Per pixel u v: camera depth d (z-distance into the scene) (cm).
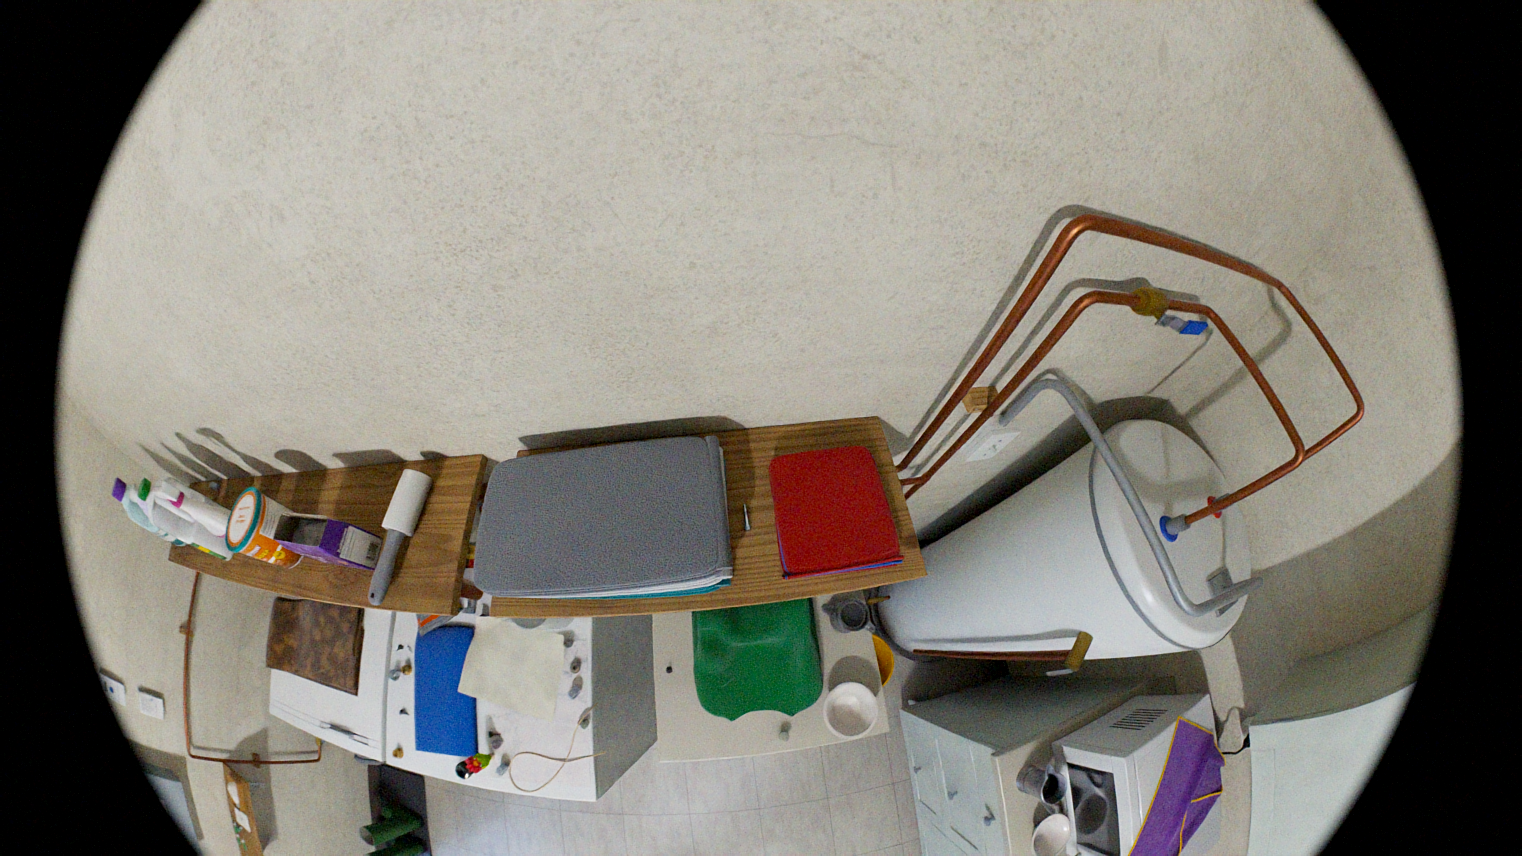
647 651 123.0
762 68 19.3
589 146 22.1
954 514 136.1
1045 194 27.8
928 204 29.0
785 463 52.9
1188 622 37.8
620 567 40.8
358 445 48.0
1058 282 37.7
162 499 22.6
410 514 46.0
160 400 22.5
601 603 44.3
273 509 37.9
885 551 46.2
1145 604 42.0
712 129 22.5
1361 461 21.1
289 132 12.3
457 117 17.7
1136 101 18.3
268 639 59.6
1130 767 42.4
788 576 44.5
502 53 15.2
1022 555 70.7
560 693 73.4
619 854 106.1
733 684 78.2
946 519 141.7
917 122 22.8
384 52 11.9
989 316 42.3
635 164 23.9
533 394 44.9
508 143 20.4
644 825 114.8
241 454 42.5
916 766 116.7
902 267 35.1
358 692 64.7
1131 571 44.4
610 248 29.7
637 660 110.6
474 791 112.6
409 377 37.9
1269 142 15.5
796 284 35.8
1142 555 44.5
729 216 28.8
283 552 38.6
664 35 16.7
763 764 131.7
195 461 39.6
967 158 25.2
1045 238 32.2
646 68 18.3
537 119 19.6
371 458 52.1
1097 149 23.1
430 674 70.0
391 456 52.5
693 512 44.6
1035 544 67.1
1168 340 49.6
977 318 42.5
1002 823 58.3
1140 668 75.7
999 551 79.8
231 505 45.2
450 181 21.3
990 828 65.2
